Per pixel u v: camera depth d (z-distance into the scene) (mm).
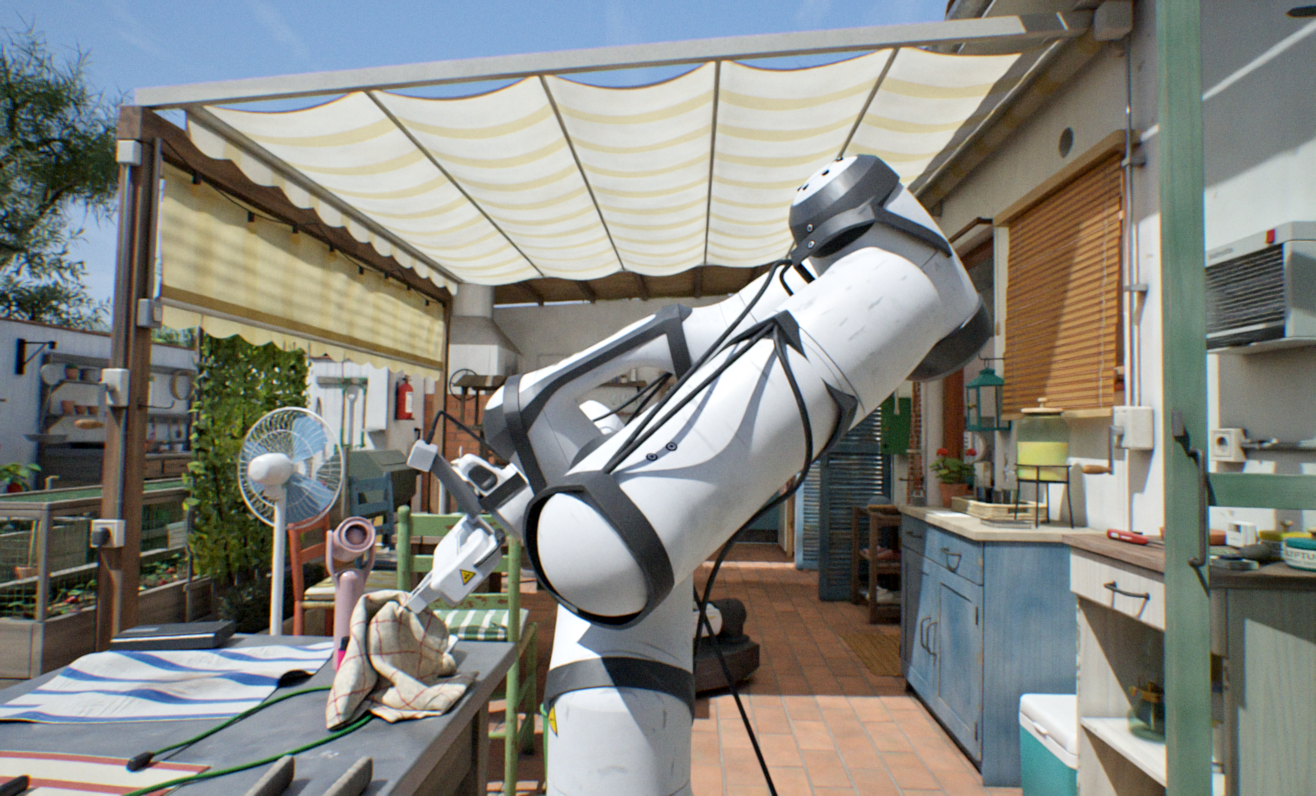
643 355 748
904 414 4723
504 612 2544
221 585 3101
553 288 7826
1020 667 2400
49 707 785
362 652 812
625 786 518
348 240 3869
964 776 2456
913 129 3014
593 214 4064
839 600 5070
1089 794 1908
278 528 2462
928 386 4389
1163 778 1576
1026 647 2403
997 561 2417
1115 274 2339
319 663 973
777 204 3923
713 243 4837
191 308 2656
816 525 6183
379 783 652
